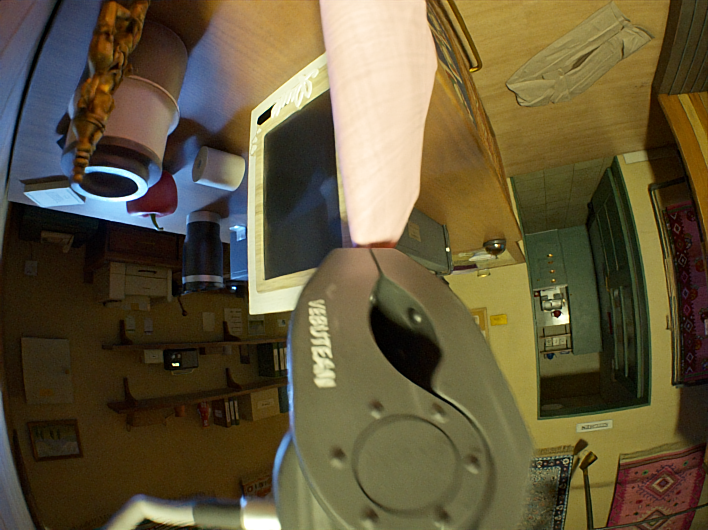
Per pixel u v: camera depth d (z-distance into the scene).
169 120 0.231
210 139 0.397
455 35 1.187
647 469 1.673
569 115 1.728
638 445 1.814
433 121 0.401
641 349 2.138
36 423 1.213
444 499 0.063
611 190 2.449
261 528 0.074
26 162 0.325
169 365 2.003
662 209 1.898
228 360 2.603
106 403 1.674
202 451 2.190
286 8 0.215
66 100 0.248
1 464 0.184
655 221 1.981
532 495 2.199
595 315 4.248
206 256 0.623
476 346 0.100
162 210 0.440
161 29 0.196
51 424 1.300
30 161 0.327
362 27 0.134
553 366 4.918
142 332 2.017
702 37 0.644
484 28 1.127
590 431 2.097
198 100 0.315
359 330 0.102
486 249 1.127
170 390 2.105
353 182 0.154
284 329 3.222
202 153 0.405
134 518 0.067
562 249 4.642
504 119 1.846
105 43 0.100
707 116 1.010
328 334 0.099
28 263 1.369
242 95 0.321
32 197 0.403
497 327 2.690
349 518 0.059
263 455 2.676
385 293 0.133
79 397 1.526
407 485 0.066
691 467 1.398
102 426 1.604
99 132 0.117
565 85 1.406
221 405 2.286
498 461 0.070
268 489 2.546
